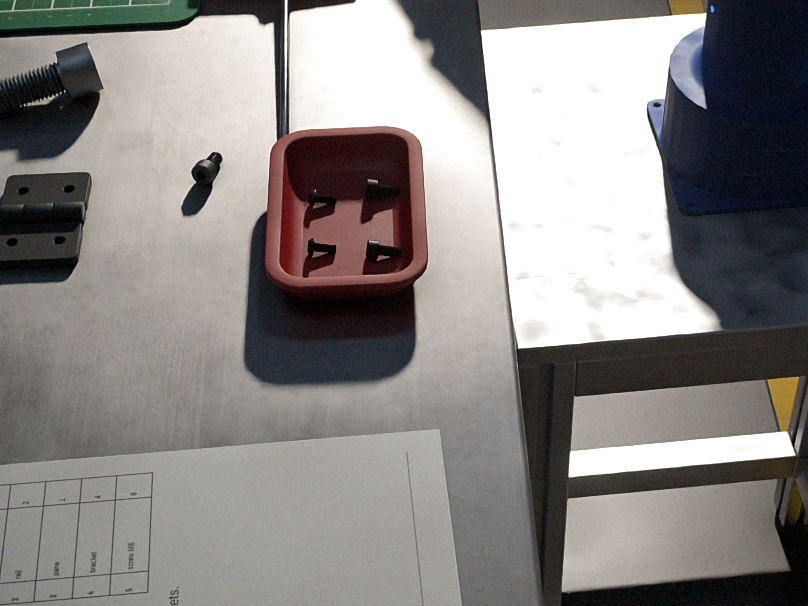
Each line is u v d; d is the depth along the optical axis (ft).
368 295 2.699
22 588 2.314
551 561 3.911
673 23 4.200
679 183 3.712
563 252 3.580
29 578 2.327
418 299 2.720
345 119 3.081
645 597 5.560
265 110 3.109
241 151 3.021
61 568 2.338
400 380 2.587
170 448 2.499
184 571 2.327
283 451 2.485
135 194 2.941
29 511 2.416
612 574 5.633
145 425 2.535
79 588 2.311
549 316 3.437
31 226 2.856
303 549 2.349
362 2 3.365
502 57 4.114
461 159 2.984
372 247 2.753
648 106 3.923
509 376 2.586
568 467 3.662
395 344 2.646
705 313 3.429
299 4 3.367
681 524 5.781
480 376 2.588
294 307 2.715
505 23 8.060
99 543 2.368
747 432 6.082
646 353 3.412
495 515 2.385
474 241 2.820
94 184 2.965
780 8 3.370
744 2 3.388
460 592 2.288
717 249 3.572
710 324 3.405
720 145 3.575
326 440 2.499
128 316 2.712
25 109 3.136
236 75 3.194
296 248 2.796
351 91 3.144
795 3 3.365
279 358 2.631
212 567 2.331
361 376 2.596
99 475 2.462
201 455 2.485
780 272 3.512
